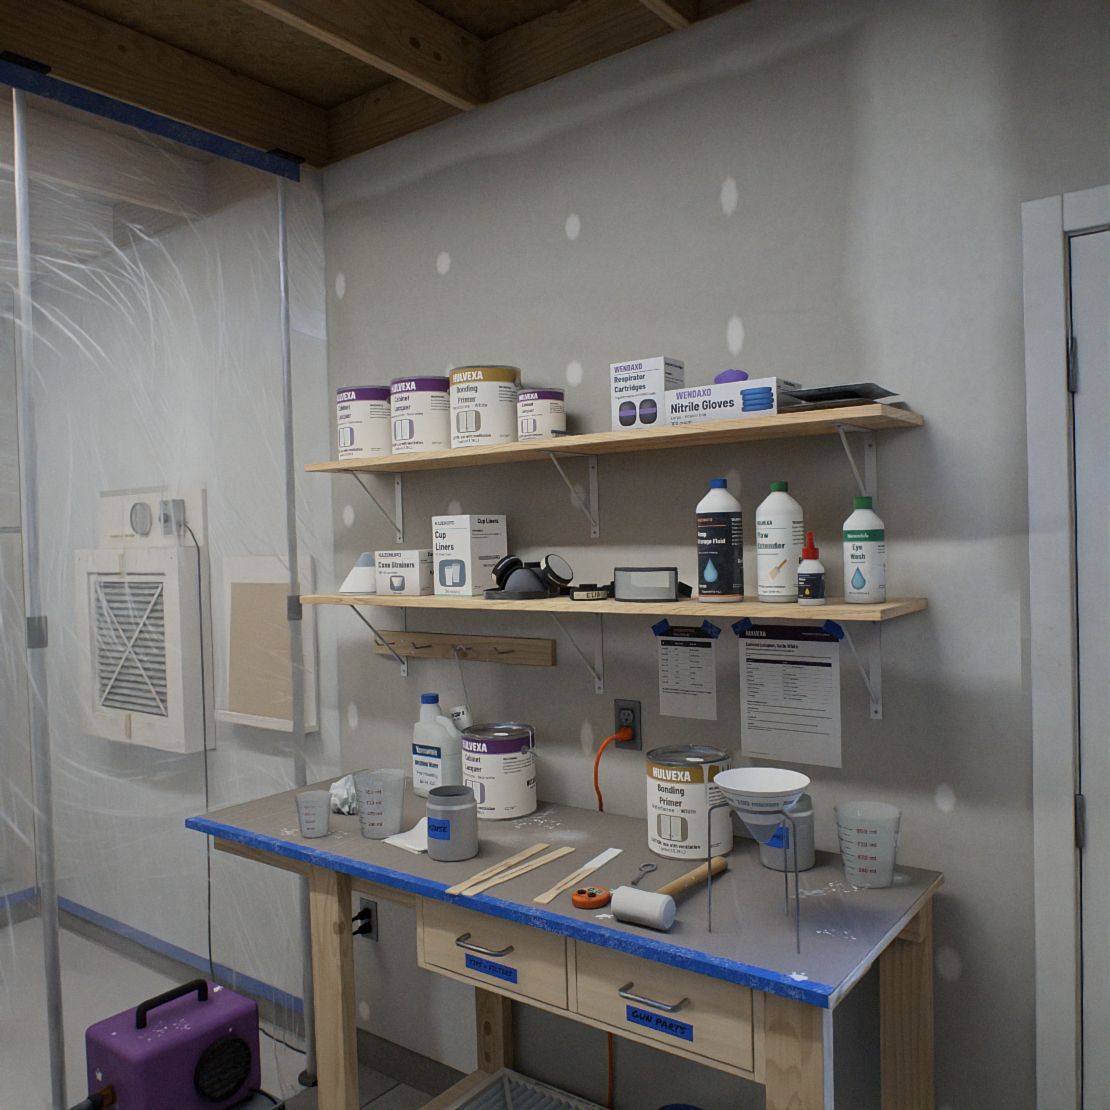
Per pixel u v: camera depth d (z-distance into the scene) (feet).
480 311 7.945
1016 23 5.442
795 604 5.665
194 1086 6.638
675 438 6.210
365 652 8.928
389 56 7.115
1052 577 5.387
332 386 9.085
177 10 7.369
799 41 6.221
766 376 6.444
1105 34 5.178
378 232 8.643
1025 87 5.429
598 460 7.286
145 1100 6.349
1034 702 5.464
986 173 5.570
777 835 5.830
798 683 6.375
